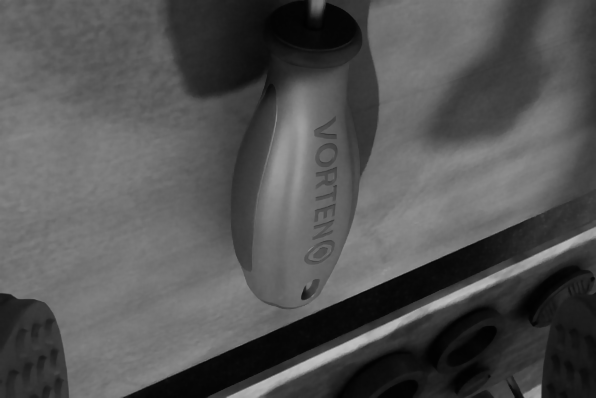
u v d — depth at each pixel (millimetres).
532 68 215
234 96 167
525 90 220
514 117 227
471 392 2058
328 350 1565
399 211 230
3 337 81
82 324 193
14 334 83
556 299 1880
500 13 192
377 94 189
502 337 1990
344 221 171
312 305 241
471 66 200
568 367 91
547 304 1874
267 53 163
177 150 169
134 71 150
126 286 191
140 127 160
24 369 86
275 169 158
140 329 206
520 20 198
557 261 1836
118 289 190
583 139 256
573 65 224
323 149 155
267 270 177
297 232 166
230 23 153
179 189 177
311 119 152
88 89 147
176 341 218
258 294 189
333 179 161
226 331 227
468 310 1771
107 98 151
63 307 185
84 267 179
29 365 86
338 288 242
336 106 153
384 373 1666
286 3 157
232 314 223
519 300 1881
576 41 216
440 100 204
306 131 153
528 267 1776
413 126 205
